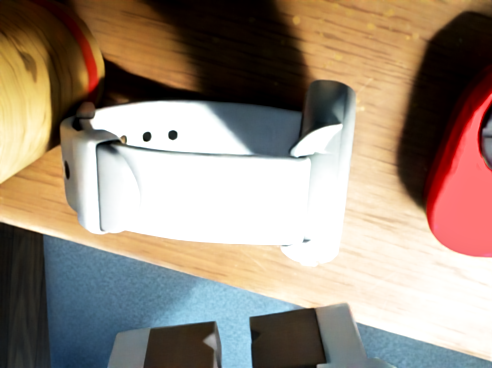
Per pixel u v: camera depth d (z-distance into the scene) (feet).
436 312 0.776
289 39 0.638
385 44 0.629
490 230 0.654
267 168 0.494
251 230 0.520
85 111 0.572
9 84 0.469
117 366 0.283
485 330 0.780
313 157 0.510
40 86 0.516
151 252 0.783
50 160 0.737
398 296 0.772
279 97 0.670
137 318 1.887
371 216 0.725
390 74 0.643
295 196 0.507
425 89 0.646
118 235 0.777
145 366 0.280
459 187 0.634
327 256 0.574
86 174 0.513
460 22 0.608
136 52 0.663
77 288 1.860
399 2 0.607
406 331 0.796
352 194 0.714
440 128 0.664
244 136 0.683
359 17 0.619
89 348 1.965
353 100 0.529
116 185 0.500
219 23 0.638
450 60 0.628
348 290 0.777
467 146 0.609
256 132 0.677
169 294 1.832
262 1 0.622
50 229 0.784
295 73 0.655
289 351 0.276
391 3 0.608
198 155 0.490
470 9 0.601
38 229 0.788
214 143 0.692
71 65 0.578
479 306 0.765
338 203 0.523
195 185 0.500
